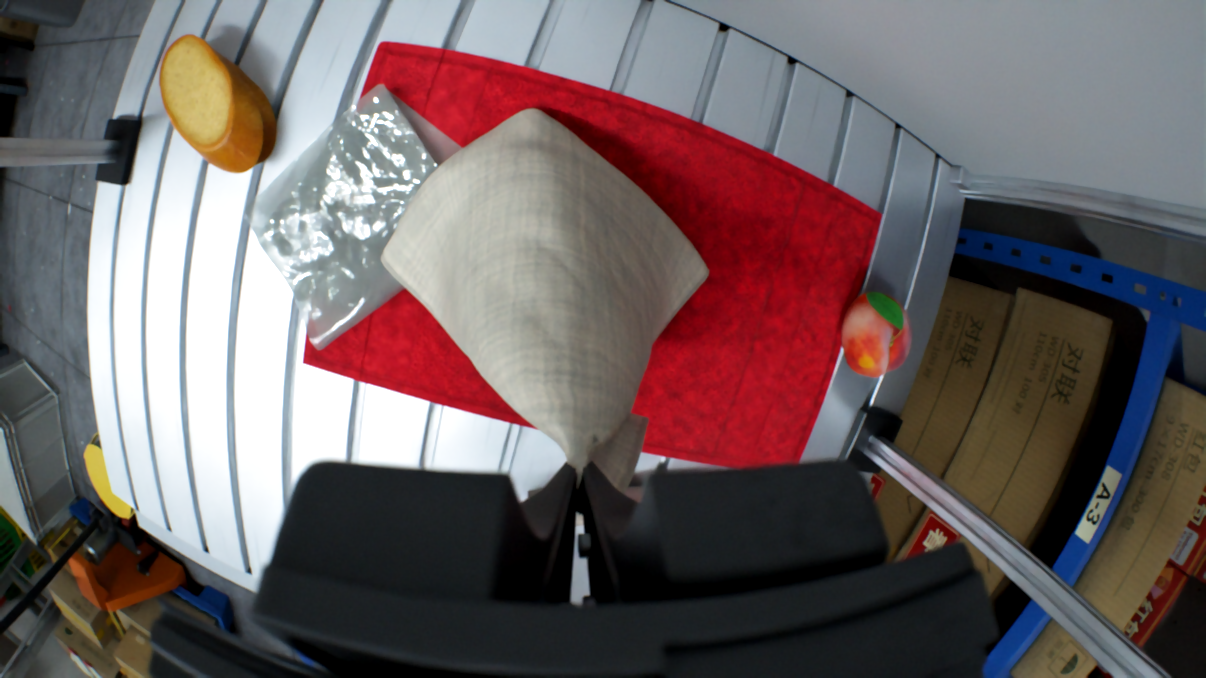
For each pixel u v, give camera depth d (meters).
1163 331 0.168
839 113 0.336
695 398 0.372
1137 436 0.183
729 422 0.382
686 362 0.363
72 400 0.912
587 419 0.149
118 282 0.268
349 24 0.265
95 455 0.760
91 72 0.647
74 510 0.879
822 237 0.356
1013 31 0.130
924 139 0.345
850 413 0.408
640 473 0.386
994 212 0.864
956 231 0.382
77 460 0.960
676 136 0.321
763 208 0.343
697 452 0.385
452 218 0.254
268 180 0.284
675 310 0.330
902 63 0.243
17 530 0.665
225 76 0.222
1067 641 0.195
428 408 0.346
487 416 0.350
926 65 0.226
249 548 0.353
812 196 0.346
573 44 0.297
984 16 0.138
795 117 0.332
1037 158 0.233
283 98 0.280
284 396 0.327
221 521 0.341
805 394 0.388
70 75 0.604
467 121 0.297
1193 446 0.125
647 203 0.292
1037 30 0.113
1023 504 0.348
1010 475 0.384
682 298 0.330
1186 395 0.145
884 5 0.188
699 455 0.386
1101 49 0.082
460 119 0.296
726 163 0.330
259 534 0.351
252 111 0.245
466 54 0.285
